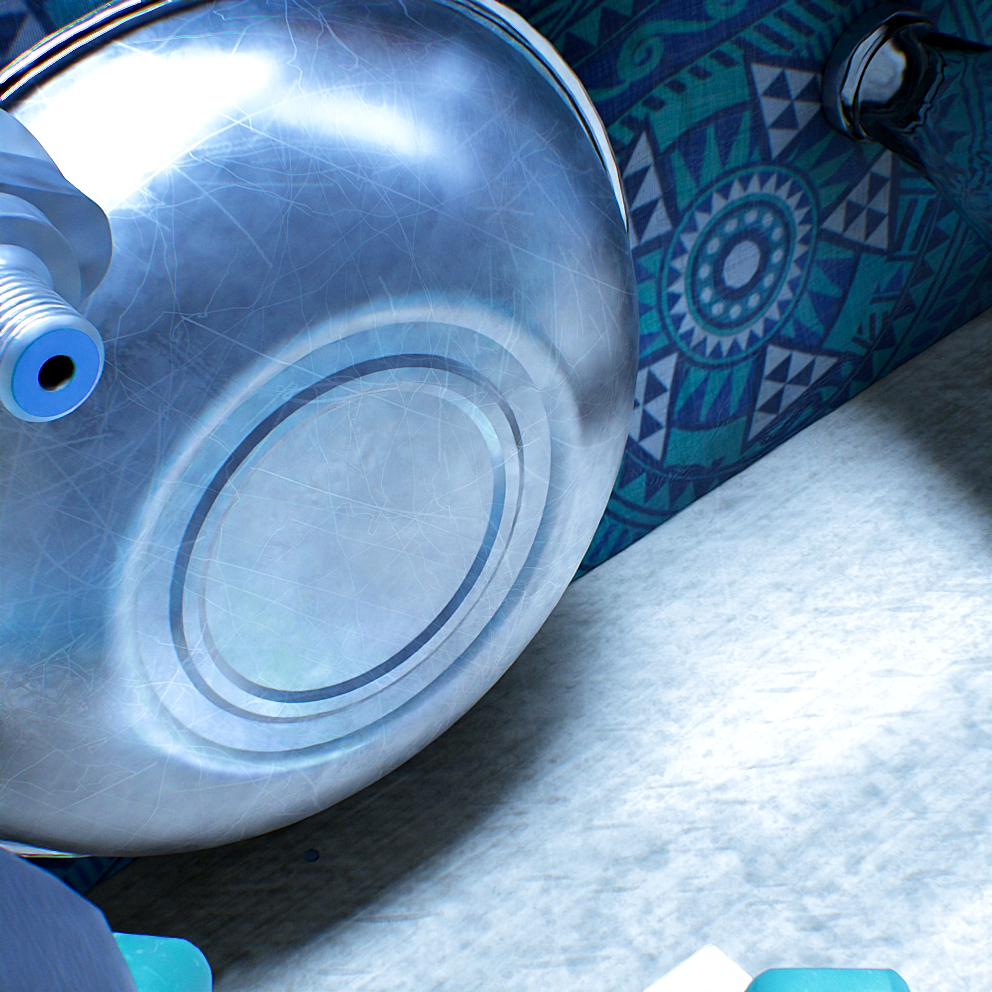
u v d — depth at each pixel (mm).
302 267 521
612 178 652
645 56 678
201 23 525
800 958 655
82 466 511
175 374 511
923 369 844
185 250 508
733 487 810
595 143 637
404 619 600
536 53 604
